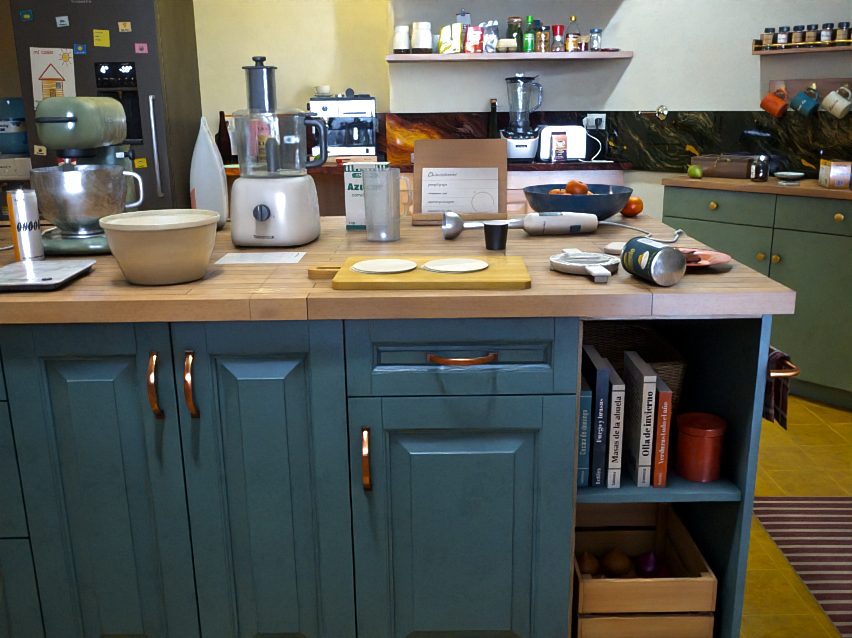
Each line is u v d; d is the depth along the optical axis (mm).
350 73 4688
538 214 2004
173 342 1446
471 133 4464
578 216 2012
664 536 1975
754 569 2176
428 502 1529
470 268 1522
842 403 3307
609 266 1544
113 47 3937
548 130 4300
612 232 2056
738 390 1575
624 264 1530
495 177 2237
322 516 1535
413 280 1451
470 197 2230
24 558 1559
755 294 1404
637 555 2011
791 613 1987
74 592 1583
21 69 3963
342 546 1552
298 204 1877
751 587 2095
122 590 1578
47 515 1535
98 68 3960
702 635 1669
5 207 4628
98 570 1567
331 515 1535
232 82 4700
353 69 4682
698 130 3918
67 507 1541
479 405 1478
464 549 1555
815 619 1962
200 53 4658
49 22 3907
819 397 3374
